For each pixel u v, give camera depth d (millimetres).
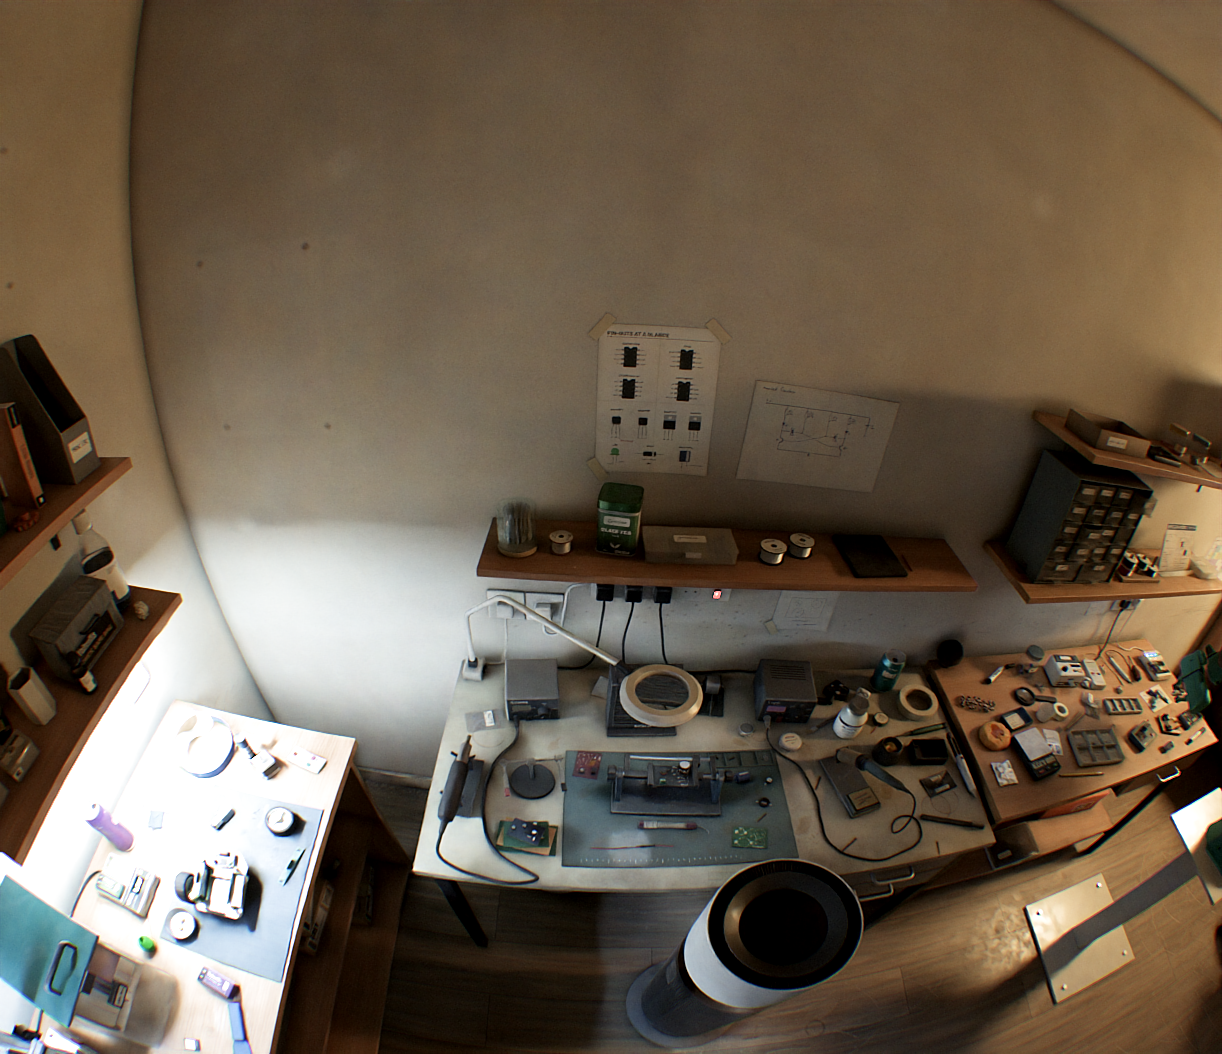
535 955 1287
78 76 434
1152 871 1229
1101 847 1414
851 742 1204
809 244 877
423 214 846
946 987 1093
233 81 643
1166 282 814
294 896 739
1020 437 1067
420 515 1179
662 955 1310
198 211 787
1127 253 797
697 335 976
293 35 611
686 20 652
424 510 1173
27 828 386
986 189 781
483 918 1379
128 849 689
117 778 817
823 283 915
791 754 1179
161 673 1051
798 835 994
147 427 994
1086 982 926
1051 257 837
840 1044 990
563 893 1487
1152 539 1229
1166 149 626
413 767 1723
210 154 724
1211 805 837
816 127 755
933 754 1154
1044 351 952
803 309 944
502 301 940
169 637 1098
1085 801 1405
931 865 985
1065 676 1265
